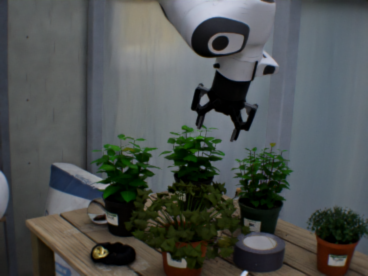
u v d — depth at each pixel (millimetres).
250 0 897
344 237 1093
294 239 1322
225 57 984
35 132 2389
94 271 1109
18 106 2306
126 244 1192
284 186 1246
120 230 1286
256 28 927
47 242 1252
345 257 1102
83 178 2023
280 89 1538
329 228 1099
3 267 2426
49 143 2449
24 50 2263
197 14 895
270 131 1591
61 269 1924
